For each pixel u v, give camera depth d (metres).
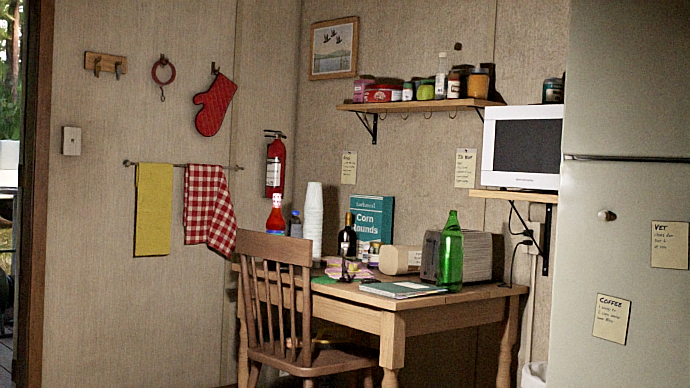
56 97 2.899
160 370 3.284
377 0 3.274
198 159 3.348
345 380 3.401
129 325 3.170
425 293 2.311
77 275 3.001
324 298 2.489
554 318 1.732
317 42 3.560
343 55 3.416
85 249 3.017
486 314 2.555
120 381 3.158
